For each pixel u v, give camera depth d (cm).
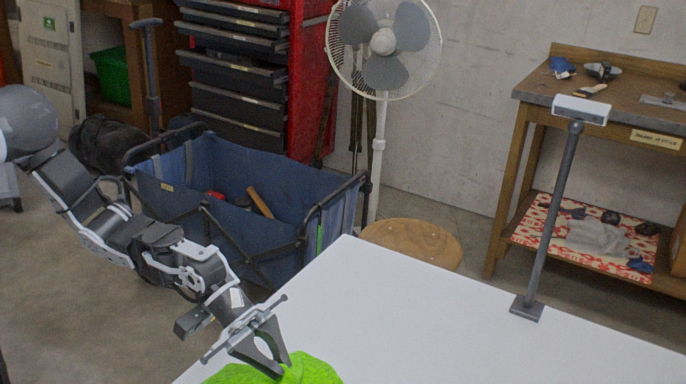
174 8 336.7
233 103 305.5
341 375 99.5
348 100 330.8
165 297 236.3
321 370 94.4
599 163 273.1
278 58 285.0
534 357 106.4
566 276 267.7
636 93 222.1
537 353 107.4
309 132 317.7
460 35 283.5
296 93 290.6
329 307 115.4
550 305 247.6
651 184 264.8
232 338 84.5
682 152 200.3
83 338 212.7
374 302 117.7
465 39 283.0
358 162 343.8
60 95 352.9
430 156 317.6
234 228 202.7
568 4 253.9
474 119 296.4
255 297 240.0
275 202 245.3
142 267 93.2
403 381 99.2
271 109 293.9
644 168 263.7
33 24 346.5
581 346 109.9
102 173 330.2
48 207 293.4
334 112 331.6
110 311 226.7
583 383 101.4
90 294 235.1
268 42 266.5
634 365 106.2
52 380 194.3
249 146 312.1
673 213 264.8
